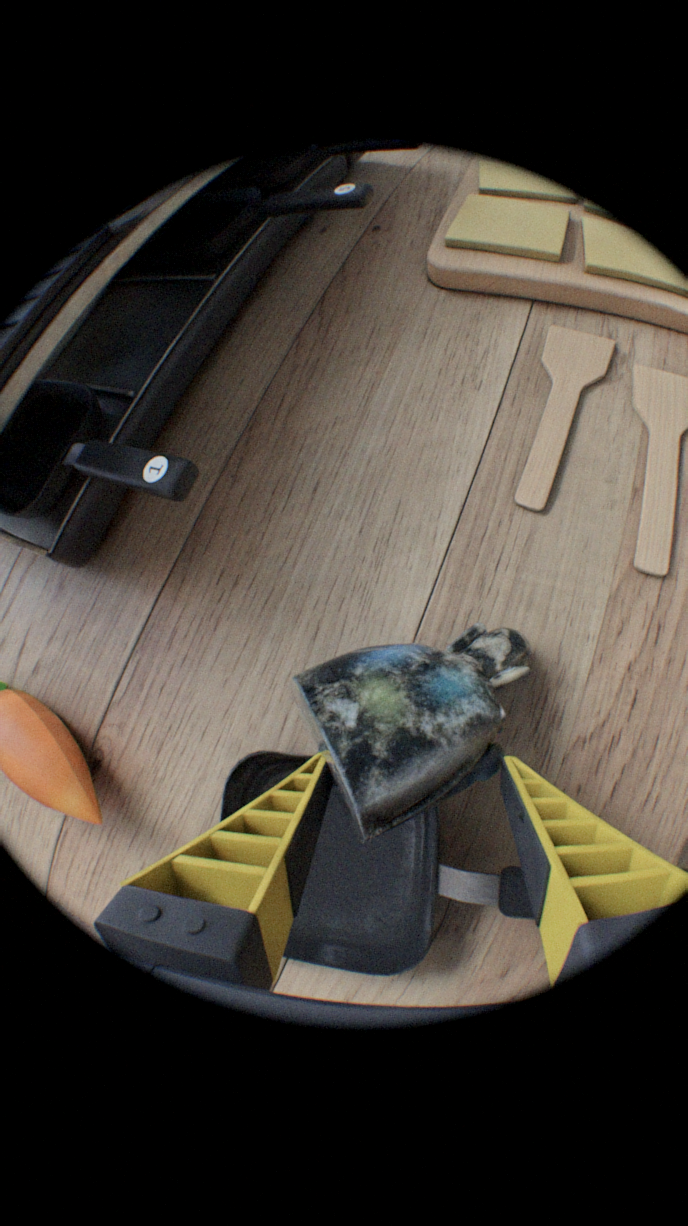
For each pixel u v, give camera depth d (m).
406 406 0.228
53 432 0.224
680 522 0.181
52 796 0.162
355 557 0.208
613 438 0.199
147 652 0.215
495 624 0.185
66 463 0.190
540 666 0.176
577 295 0.218
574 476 0.198
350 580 0.204
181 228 0.272
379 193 0.302
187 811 0.186
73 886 0.184
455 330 0.239
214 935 0.065
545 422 0.205
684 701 0.159
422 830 0.163
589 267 0.208
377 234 0.282
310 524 0.218
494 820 0.161
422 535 0.204
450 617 0.189
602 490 0.193
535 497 0.194
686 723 0.157
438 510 0.206
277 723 0.191
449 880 0.143
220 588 0.217
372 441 0.226
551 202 0.241
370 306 0.258
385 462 0.220
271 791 0.118
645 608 0.174
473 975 0.143
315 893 0.164
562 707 0.169
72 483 0.209
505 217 0.230
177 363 0.234
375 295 0.261
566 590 0.183
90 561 0.241
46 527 0.204
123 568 0.234
